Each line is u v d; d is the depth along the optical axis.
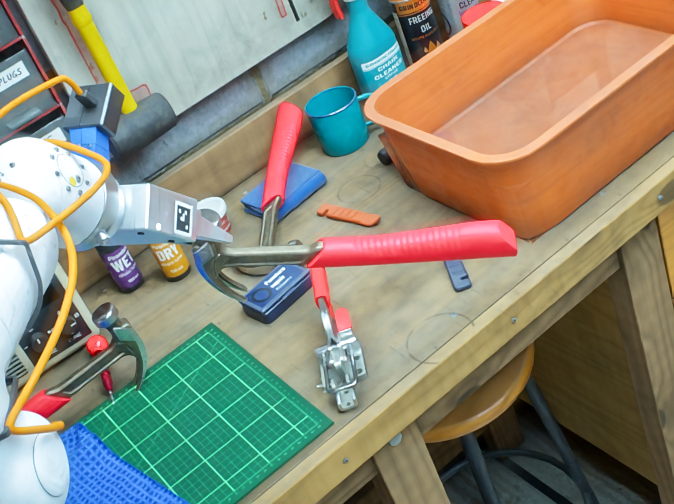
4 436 0.625
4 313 0.662
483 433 2.240
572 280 1.316
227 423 1.261
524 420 2.318
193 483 1.201
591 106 1.267
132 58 1.511
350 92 1.672
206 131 1.665
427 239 1.076
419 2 1.687
